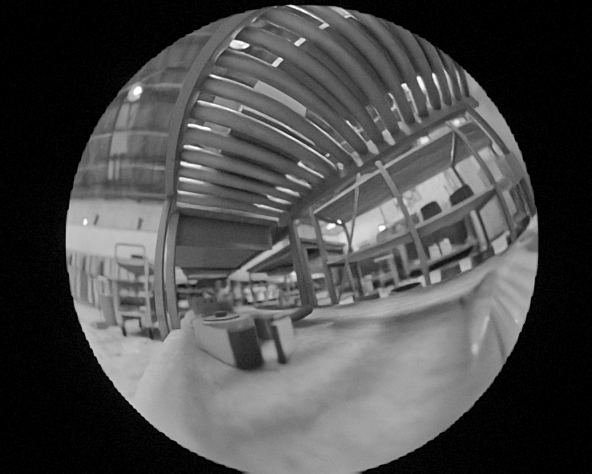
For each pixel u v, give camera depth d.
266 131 0.304
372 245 0.763
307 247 1.358
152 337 0.649
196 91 0.127
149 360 0.304
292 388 0.079
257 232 0.794
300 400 0.062
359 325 0.208
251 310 1.248
